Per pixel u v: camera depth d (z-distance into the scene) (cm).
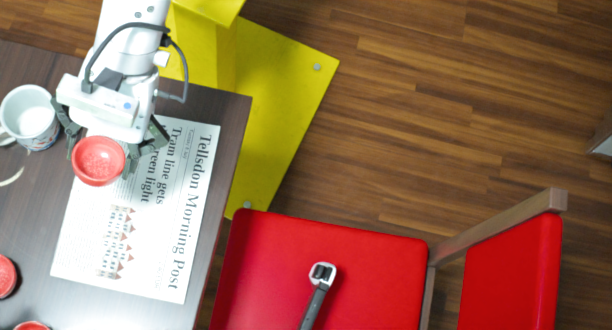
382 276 135.0
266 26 213.9
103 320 106.0
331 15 216.0
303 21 214.9
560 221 99.7
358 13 216.5
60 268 108.7
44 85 123.2
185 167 116.5
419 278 135.1
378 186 192.9
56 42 210.3
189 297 108.0
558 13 218.3
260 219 140.0
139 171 116.1
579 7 219.6
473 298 114.2
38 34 211.3
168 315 106.7
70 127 93.8
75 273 108.4
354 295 133.1
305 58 208.1
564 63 210.5
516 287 101.3
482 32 214.6
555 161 196.4
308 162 195.6
